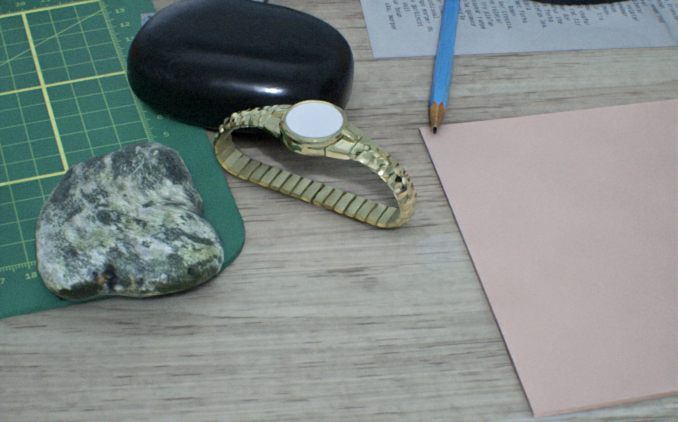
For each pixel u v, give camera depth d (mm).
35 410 406
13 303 435
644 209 475
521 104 520
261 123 462
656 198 480
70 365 420
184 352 425
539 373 419
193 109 493
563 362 423
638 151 498
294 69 490
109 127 500
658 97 526
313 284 448
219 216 467
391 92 523
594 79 533
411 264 456
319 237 464
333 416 408
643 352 426
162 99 496
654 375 419
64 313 436
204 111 492
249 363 422
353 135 454
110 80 521
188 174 458
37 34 542
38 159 486
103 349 425
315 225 468
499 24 558
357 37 549
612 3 572
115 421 404
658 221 471
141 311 437
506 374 422
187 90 489
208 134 502
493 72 534
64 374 417
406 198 456
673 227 469
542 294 444
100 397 411
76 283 424
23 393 411
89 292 426
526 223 469
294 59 493
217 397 412
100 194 441
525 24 558
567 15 564
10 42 538
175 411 408
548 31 555
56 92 515
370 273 452
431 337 432
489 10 565
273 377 419
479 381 419
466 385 418
